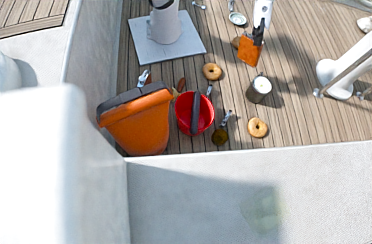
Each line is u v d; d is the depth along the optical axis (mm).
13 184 105
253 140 850
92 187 176
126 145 600
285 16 1075
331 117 914
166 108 579
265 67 953
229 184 366
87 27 561
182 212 348
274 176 375
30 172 108
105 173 222
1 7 452
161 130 612
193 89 890
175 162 369
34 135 114
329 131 892
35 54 410
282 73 953
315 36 1055
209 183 364
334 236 351
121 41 936
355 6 1226
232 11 1039
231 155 379
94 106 648
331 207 366
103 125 515
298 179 376
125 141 585
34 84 391
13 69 368
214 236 341
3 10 447
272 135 863
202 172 368
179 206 351
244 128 861
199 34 977
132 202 347
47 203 105
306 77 962
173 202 352
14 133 113
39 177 108
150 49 918
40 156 111
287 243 344
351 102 952
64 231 104
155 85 481
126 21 973
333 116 916
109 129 549
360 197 375
